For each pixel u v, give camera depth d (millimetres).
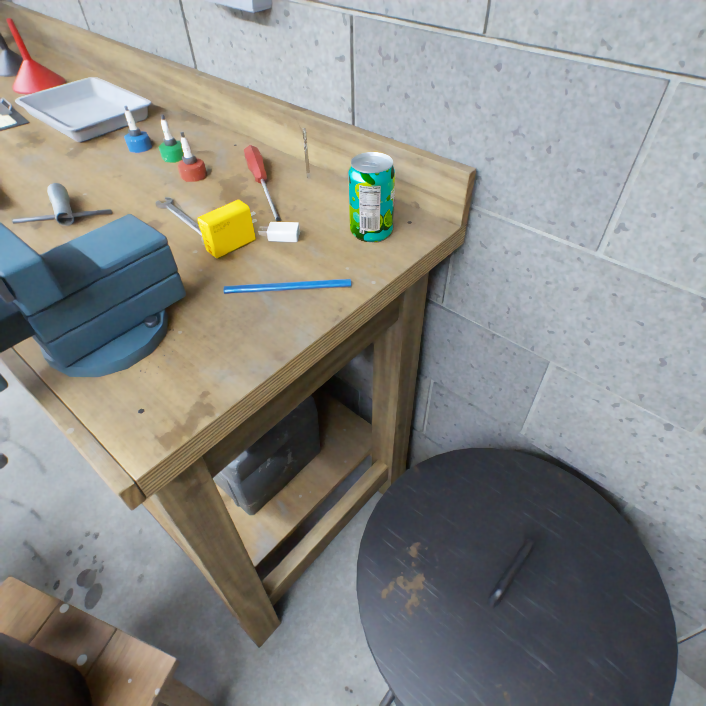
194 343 606
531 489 838
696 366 671
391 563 761
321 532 1151
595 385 813
